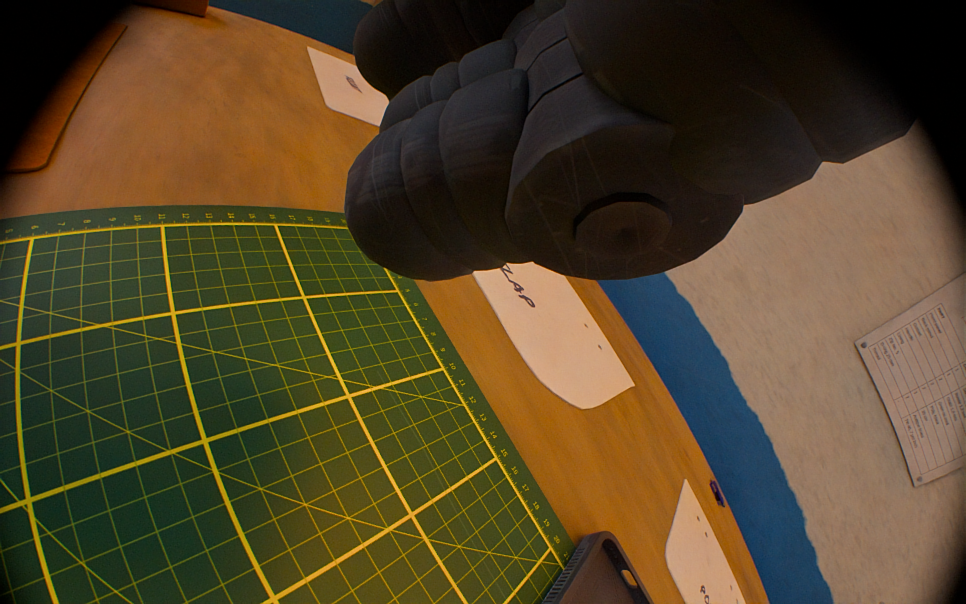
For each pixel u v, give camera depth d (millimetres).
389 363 128
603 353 282
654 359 424
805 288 269
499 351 183
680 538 210
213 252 99
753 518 352
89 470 50
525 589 112
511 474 138
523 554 120
